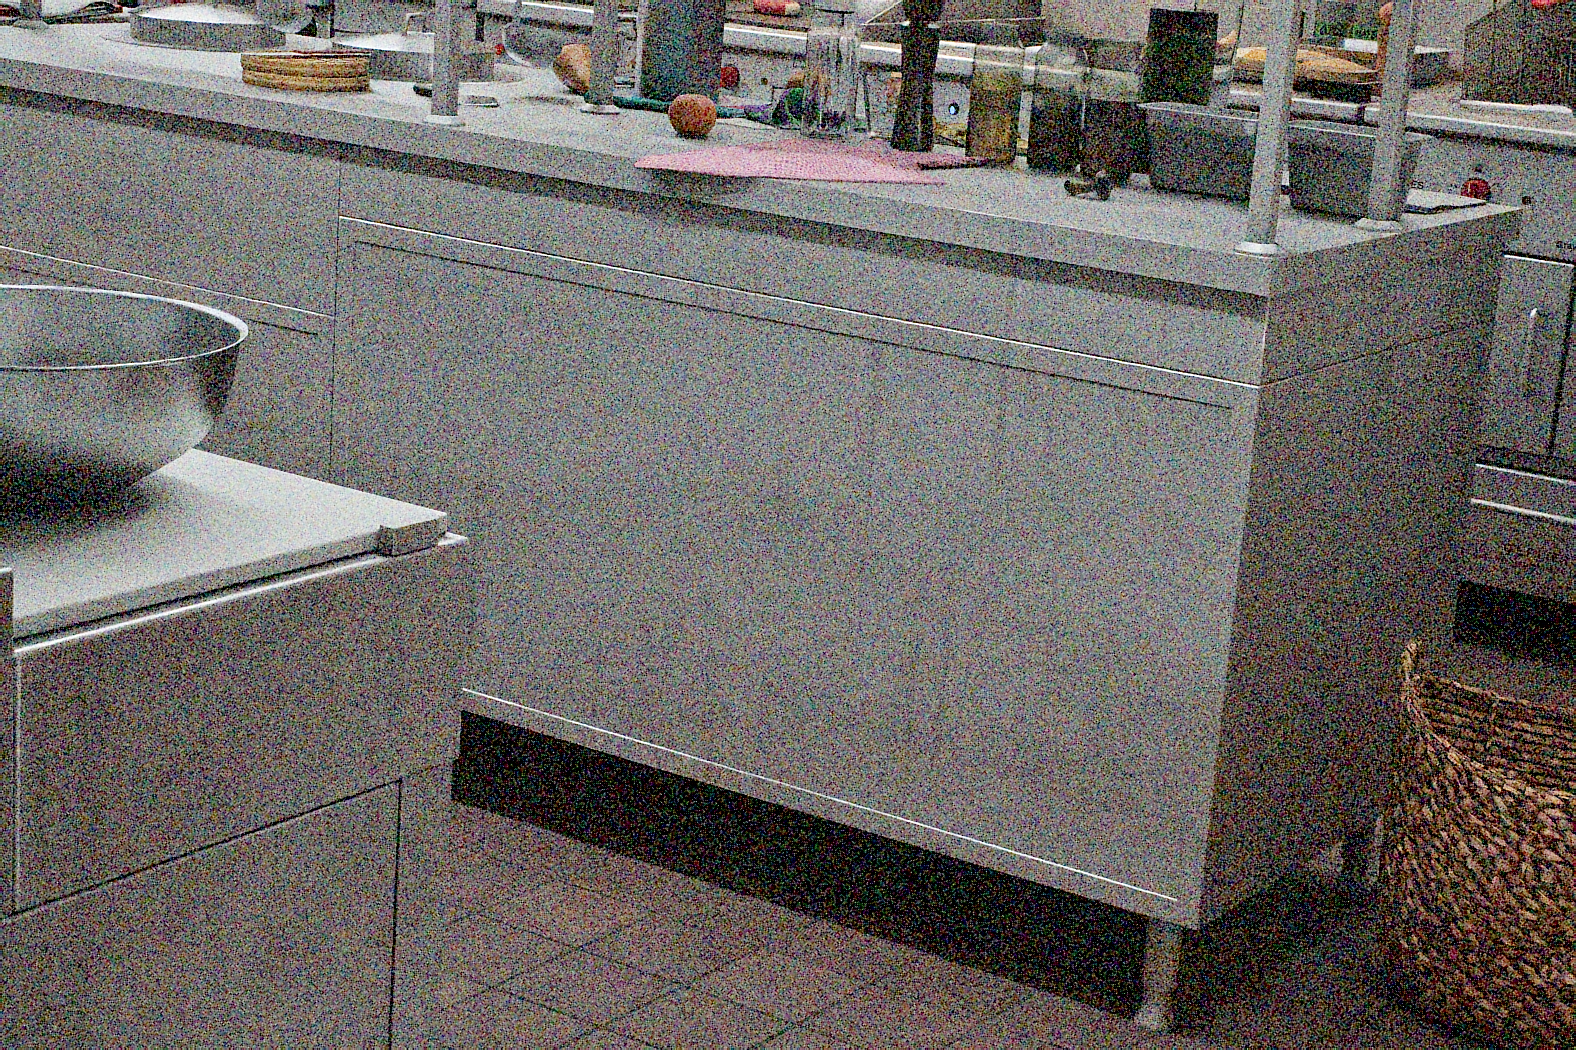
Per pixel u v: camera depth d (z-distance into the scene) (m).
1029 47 5.276
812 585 3.413
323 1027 1.674
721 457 3.458
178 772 1.529
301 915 1.637
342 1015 1.686
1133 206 3.335
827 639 3.414
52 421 1.555
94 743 1.473
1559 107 4.834
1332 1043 3.289
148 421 1.590
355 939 1.682
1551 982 3.221
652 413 3.507
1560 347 4.785
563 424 3.590
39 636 1.444
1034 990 3.376
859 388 3.329
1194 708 3.148
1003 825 3.316
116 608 1.487
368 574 1.627
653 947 3.418
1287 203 3.471
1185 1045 3.253
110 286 4.010
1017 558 3.245
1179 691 3.155
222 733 1.552
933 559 3.310
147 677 1.496
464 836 3.734
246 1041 1.619
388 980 1.716
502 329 3.620
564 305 3.557
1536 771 3.519
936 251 3.237
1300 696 3.311
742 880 3.653
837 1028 3.229
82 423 1.563
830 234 3.314
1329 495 3.263
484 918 3.468
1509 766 3.519
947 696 3.330
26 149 4.061
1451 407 3.538
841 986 3.346
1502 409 4.860
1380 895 3.410
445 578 1.686
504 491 3.663
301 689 1.599
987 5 5.896
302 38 4.670
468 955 3.355
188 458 1.783
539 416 3.610
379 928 1.699
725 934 3.474
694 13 4.089
